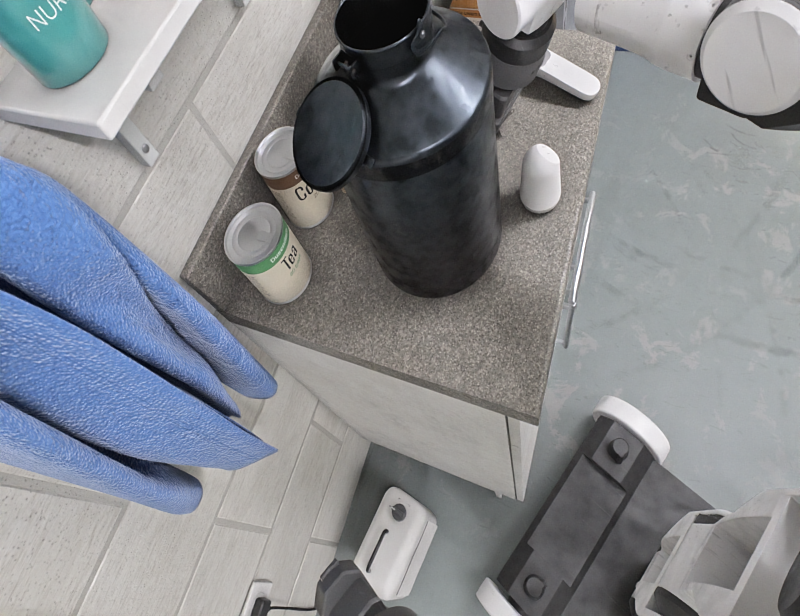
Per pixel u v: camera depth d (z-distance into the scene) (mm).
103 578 670
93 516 637
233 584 970
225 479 885
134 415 503
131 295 489
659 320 1501
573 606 1115
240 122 759
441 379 640
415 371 653
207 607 903
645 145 1771
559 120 768
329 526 1367
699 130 1743
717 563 635
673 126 1775
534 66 603
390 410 922
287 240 685
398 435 1147
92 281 433
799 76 327
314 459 1205
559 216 697
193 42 651
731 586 620
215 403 690
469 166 509
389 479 1499
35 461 429
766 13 321
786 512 509
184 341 639
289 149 721
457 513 1413
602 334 1525
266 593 1073
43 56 394
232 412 702
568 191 711
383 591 1178
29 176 366
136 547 715
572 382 1487
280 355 888
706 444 1333
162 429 541
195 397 622
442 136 459
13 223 359
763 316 1434
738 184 1622
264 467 1000
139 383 474
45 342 392
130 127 564
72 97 412
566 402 1467
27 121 435
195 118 677
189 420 553
